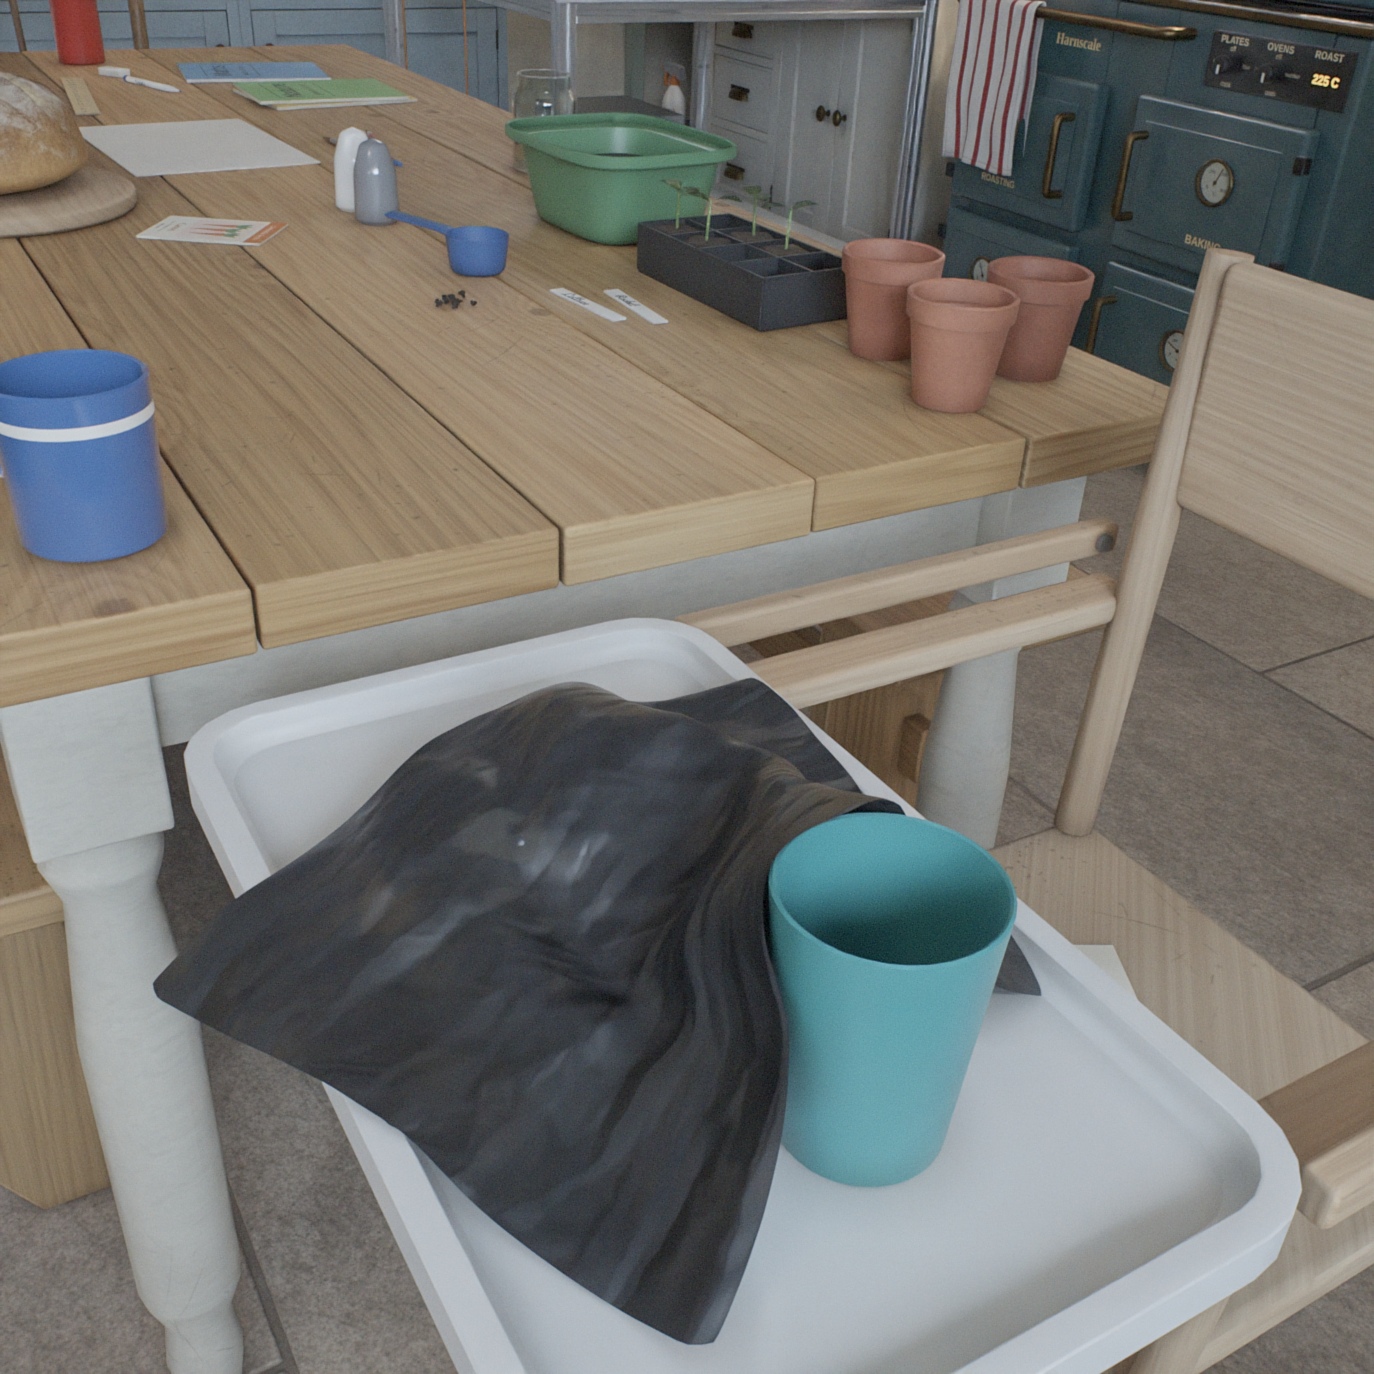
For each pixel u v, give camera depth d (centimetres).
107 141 170.8
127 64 222.6
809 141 385.6
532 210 151.1
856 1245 43.5
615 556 85.9
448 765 57.5
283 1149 136.7
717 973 46.3
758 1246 43.3
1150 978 81.0
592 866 53.7
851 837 45.9
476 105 205.0
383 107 200.1
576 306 121.6
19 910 99.1
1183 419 79.9
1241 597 248.8
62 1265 124.8
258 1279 124.9
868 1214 44.5
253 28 371.5
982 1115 48.2
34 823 81.3
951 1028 41.5
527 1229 43.1
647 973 50.8
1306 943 169.8
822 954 40.3
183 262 127.8
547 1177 44.9
